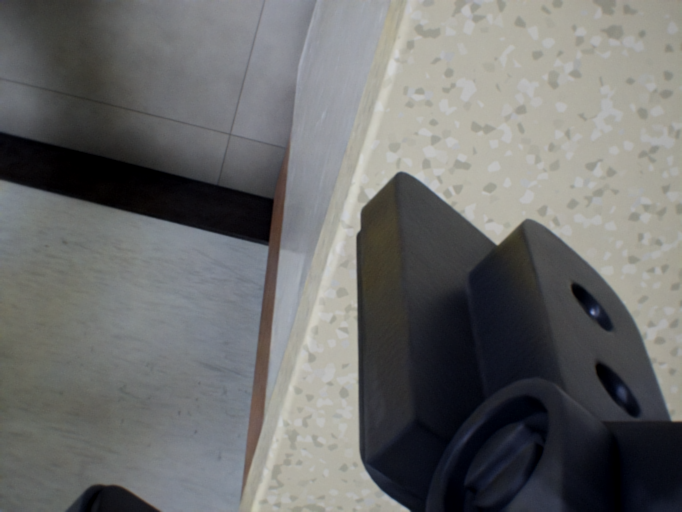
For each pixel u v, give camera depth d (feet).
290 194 2.951
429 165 1.035
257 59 4.130
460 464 0.248
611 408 0.276
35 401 3.070
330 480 1.214
